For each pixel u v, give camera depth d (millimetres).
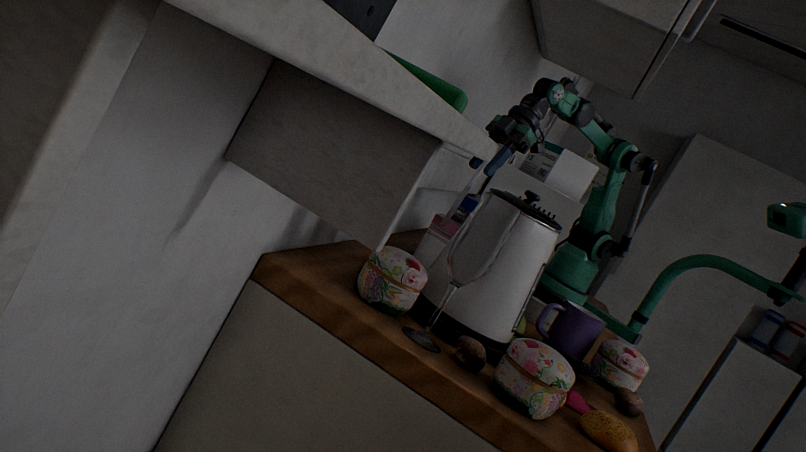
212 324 976
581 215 1545
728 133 5144
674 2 1314
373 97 286
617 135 5395
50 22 201
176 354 919
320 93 702
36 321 602
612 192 1503
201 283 866
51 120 199
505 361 928
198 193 734
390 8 495
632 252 4873
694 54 5247
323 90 702
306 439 958
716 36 4968
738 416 4771
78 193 558
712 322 4687
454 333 1038
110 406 826
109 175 581
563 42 1865
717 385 4822
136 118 572
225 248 874
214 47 616
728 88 5160
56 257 578
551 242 1060
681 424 4905
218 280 909
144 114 579
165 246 733
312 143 702
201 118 660
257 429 983
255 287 995
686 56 5265
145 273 726
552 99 1281
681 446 4875
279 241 1034
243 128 729
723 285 4677
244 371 994
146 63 546
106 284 670
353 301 997
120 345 764
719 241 4699
